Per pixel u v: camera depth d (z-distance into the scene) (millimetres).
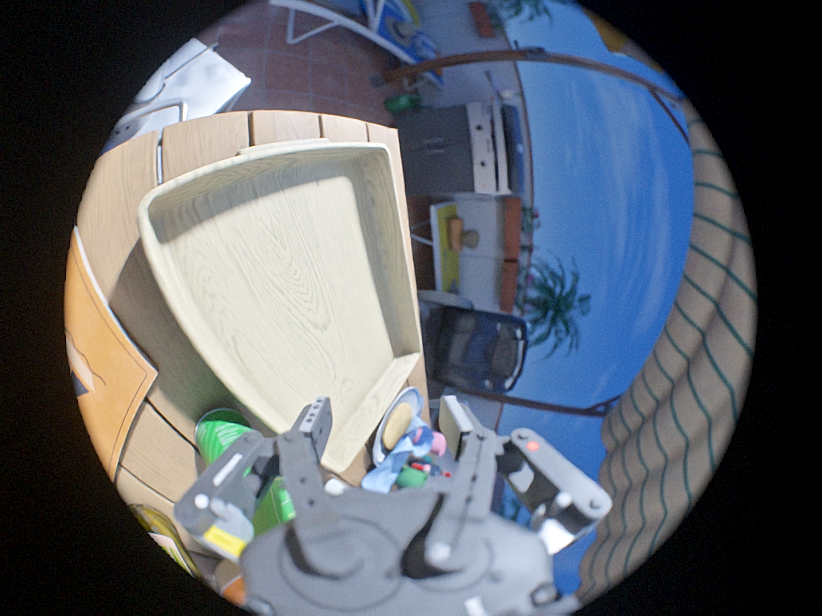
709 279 286
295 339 201
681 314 544
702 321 357
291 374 199
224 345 131
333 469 213
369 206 269
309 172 175
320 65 596
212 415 114
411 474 462
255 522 52
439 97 1426
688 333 470
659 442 441
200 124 63
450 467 1533
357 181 239
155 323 76
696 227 334
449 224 1753
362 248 275
